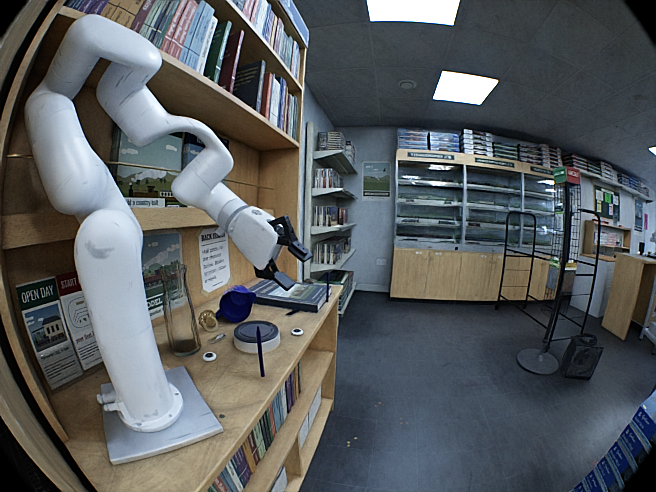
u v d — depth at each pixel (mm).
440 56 1351
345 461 797
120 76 201
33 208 195
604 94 707
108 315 193
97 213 186
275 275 474
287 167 1059
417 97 2142
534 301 2464
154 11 220
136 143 301
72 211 170
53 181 135
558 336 1536
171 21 271
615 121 888
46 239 200
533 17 547
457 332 2043
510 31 785
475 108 2090
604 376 703
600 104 868
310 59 1605
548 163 2220
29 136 95
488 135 2444
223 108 569
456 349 1741
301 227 2231
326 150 2134
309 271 2294
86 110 274
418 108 2411
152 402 226
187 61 362
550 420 678
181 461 184
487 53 1121
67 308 262
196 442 227
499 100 1750
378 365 1624
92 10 94
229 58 518
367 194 3302
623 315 1003
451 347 1785
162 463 168
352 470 741
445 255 2730
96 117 308
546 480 320
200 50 385
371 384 1403
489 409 979
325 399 1146
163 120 307
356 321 2418
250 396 355
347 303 2552
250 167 1021
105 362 195
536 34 673
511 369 1301
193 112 562
